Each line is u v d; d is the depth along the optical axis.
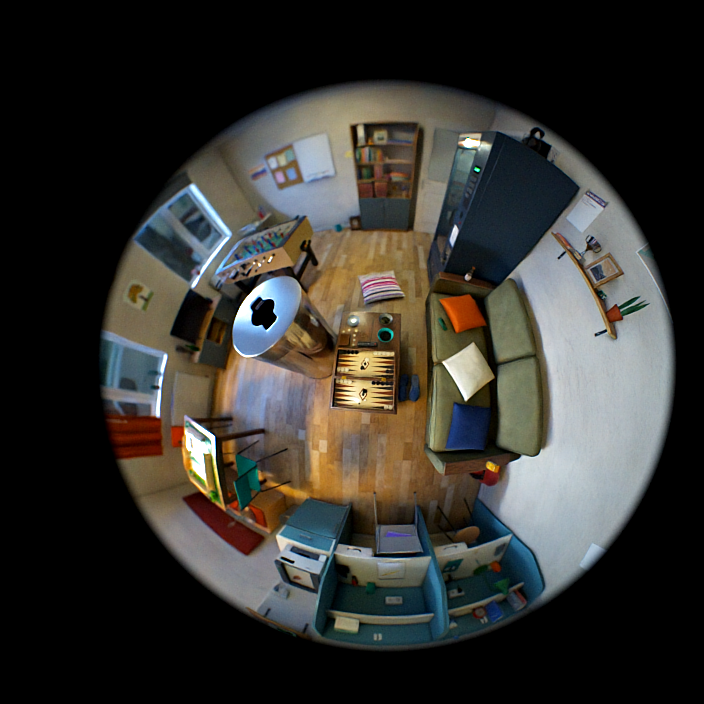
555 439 0.594
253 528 0.705
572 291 0.482
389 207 1.721
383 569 0.501
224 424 1.418
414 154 0.795
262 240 1.344
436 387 1.158
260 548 0.501
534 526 0.415
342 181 1.337
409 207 1.695
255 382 1.582
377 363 1.193
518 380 0.880
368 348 1.231
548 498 0.449
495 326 1.151
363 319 1.294
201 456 0.649
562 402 0.604
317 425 1.482
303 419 1.493
